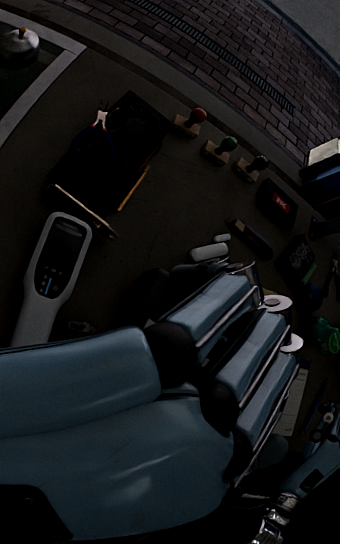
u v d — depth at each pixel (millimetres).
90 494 68
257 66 2237
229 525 1542
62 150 479
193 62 1901
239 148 657
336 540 2071
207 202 594
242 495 412
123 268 502
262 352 108
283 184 706
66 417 69
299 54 2667
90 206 447
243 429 97
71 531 72
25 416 66
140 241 521
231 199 623
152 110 521
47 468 65
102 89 525
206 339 84
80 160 449
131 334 77
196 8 2054
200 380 91
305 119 2404
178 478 76
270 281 641
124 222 513
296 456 1854
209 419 80
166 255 540
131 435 72
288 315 127
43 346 76
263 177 677
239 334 112
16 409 65
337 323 739
